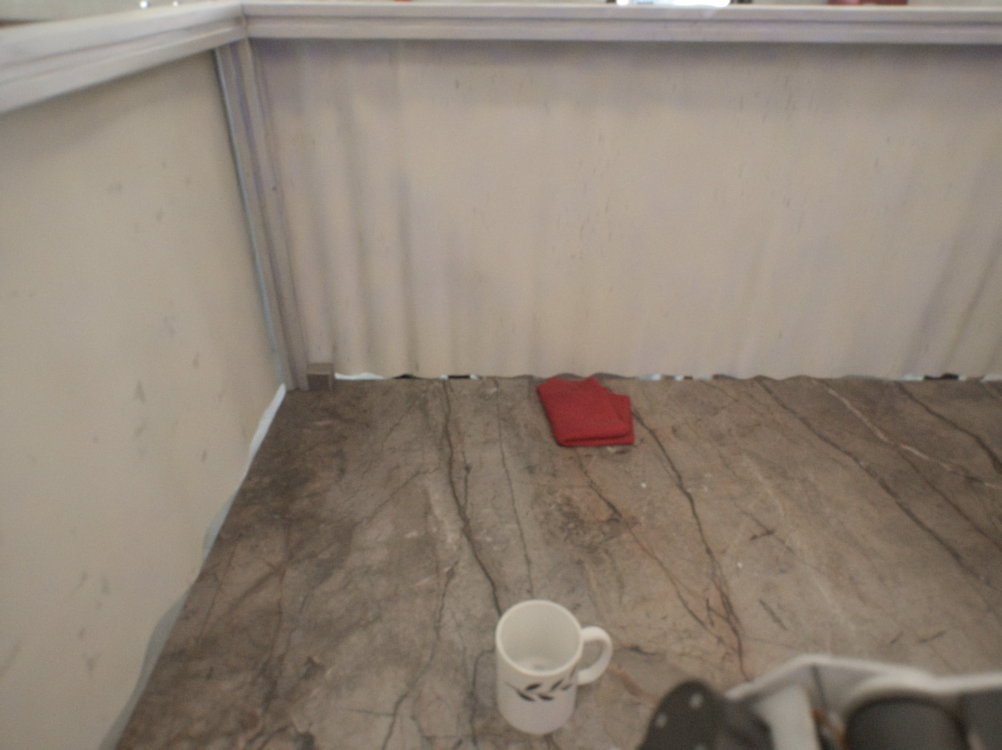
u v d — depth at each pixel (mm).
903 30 853
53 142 546
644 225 1041
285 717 649
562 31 848
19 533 510
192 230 808
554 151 975
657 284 1099
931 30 856
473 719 649
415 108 941
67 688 576
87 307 588
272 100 938
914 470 975
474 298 1109
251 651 710
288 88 933
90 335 594
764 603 770
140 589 704
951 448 1021
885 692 334
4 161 494
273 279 1030
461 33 848
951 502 918
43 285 540
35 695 537
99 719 621
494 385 1162
